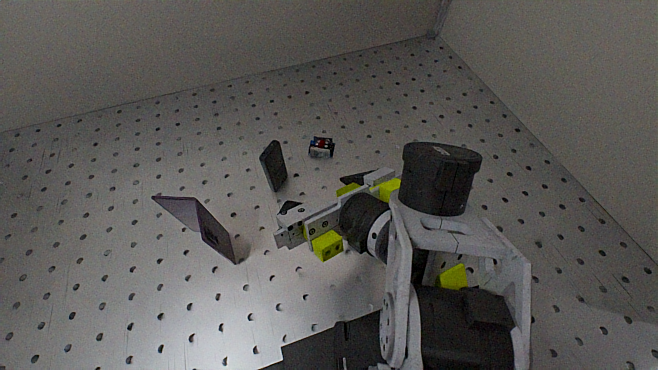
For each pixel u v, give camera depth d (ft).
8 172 2.140
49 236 1.856
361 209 0.982
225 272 1.703
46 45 1.949
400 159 2.108
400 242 0.579
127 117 2.415
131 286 1.674
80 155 2.209
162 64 2.314
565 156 2.002
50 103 2.289
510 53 2.190
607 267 1.660
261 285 1.657
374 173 1.257
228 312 1.585
